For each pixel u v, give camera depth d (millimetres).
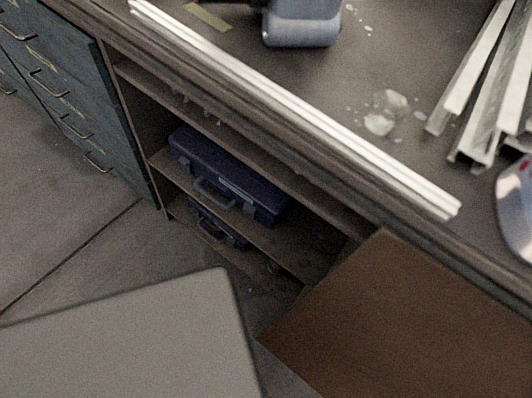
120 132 772
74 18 514
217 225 1051
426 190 320
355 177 341
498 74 433
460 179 355
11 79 1164
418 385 551
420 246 355
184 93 460
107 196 1265
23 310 1009
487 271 314
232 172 752
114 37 461
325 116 350
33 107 1284
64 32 564
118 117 705
